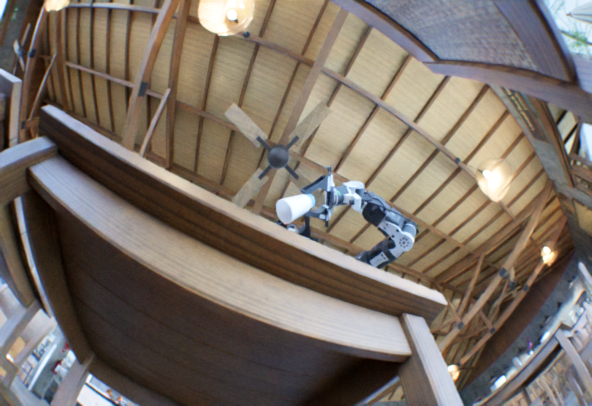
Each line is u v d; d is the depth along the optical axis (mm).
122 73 3108
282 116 3368
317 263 259
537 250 3614
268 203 4727
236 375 362
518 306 5474
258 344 318
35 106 2340
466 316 3761
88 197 191
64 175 186
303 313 229
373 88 2802
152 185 226
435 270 5326
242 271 242
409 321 275
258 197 2621
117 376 411
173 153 4263
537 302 4628
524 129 2253
